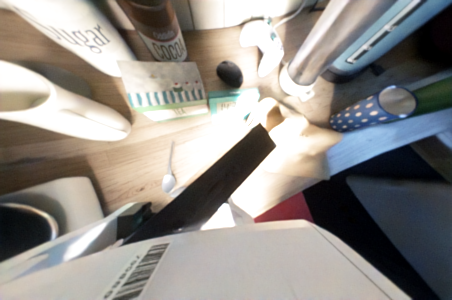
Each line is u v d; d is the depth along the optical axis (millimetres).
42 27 206
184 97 214
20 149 225
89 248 67
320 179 307
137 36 298
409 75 425
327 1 436
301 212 423
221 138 283
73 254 63
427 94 309
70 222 186
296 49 385
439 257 499
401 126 382
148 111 213
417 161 450
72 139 235
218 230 53
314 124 341
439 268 516
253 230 54
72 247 62
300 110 330
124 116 256
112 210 221
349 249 52
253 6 345
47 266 56
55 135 233
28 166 221
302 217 420
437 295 569
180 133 268
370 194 554
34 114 157
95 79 262
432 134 390
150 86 207
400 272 668
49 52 260
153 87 208
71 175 224
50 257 59
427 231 483
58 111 164
